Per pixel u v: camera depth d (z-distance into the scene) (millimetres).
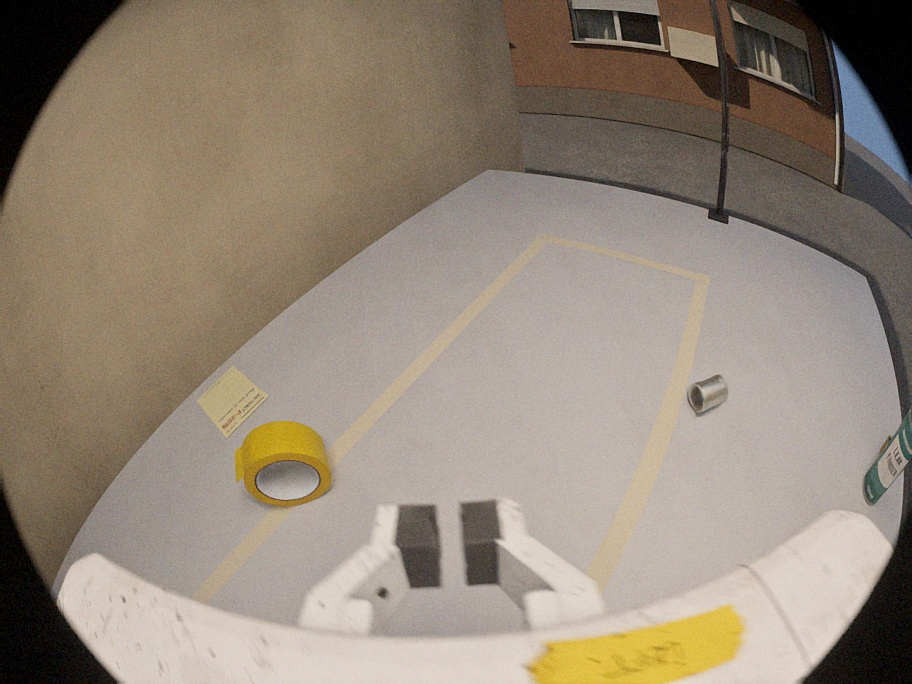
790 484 336
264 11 574
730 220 823
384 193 1172
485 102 1425
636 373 525
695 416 453
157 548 389
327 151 943
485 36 1265
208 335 821
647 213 876
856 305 518
